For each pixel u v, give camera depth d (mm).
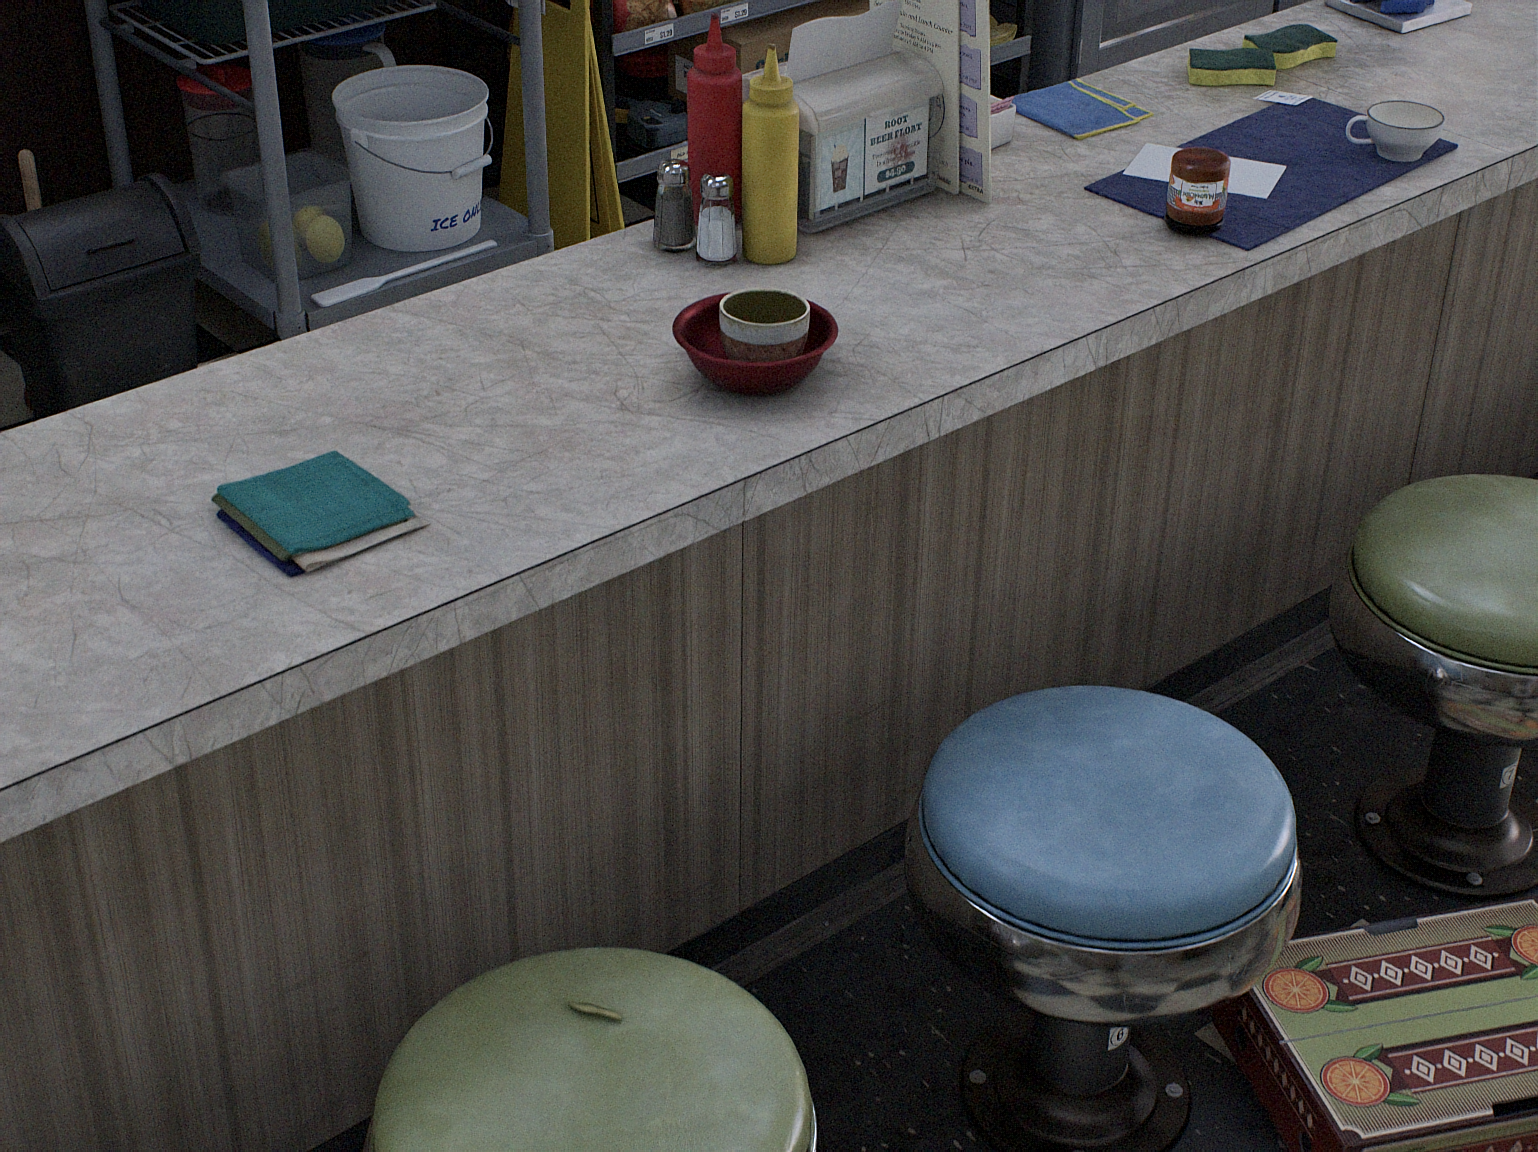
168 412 2219
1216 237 2579
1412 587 2608
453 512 2071
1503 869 2834
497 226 3843
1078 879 2172
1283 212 2635
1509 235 3140
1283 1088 2453
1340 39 3124
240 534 2030
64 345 3364
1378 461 3169
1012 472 2626
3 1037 2008
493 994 2032
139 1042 2116
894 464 2480
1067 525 2743
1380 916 2776
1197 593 3004
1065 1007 2201
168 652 1883
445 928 2323
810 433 2201
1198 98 2938
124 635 1902
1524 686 2554
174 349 3487
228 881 2103
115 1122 2138
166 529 2041
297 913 2178
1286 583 3146
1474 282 3133
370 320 2388
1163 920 2156
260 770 2071
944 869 2253
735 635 2426
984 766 2314
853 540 2489
